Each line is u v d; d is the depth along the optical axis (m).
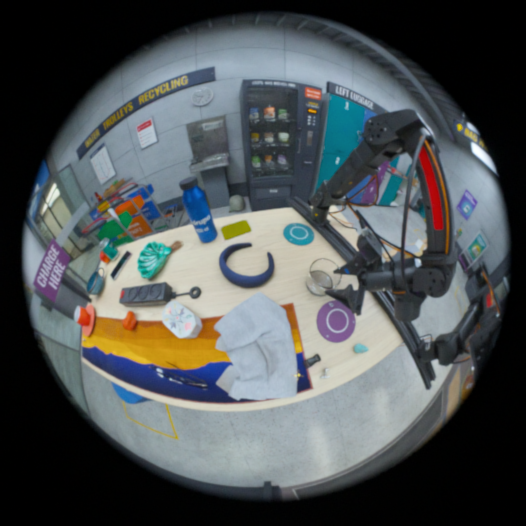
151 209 1.278
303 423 0.554
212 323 0.291
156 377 0.185
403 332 0.221
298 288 0.347
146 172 1.457
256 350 0.248
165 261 0.392
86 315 0.188
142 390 0.146
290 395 0.188
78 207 0.946
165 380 0.187
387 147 0.124
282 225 0.490
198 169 1.484
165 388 0.173
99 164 0.790
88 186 0.886
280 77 0.793
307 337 0.272
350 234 0.466
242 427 0.540
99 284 0.285
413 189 2.054
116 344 0.203
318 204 0.393
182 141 1.334
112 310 0.271
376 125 0.108
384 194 2.065
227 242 0.445
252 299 0.329
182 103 0.849
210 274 0.374
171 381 0.189
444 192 0.056
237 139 1.563
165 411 0.500
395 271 0.176
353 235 0.463
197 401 0.170
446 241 0.071
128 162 1.152
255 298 0.330
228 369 0.226
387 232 1.880
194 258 0.408
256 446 0.393
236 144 1.626
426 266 0.113
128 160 1.127
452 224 0.062
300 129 1.057
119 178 1.252
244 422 0.578
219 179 1.825
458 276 1.117
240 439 0.443
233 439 0.436
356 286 0.341
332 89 0.660
